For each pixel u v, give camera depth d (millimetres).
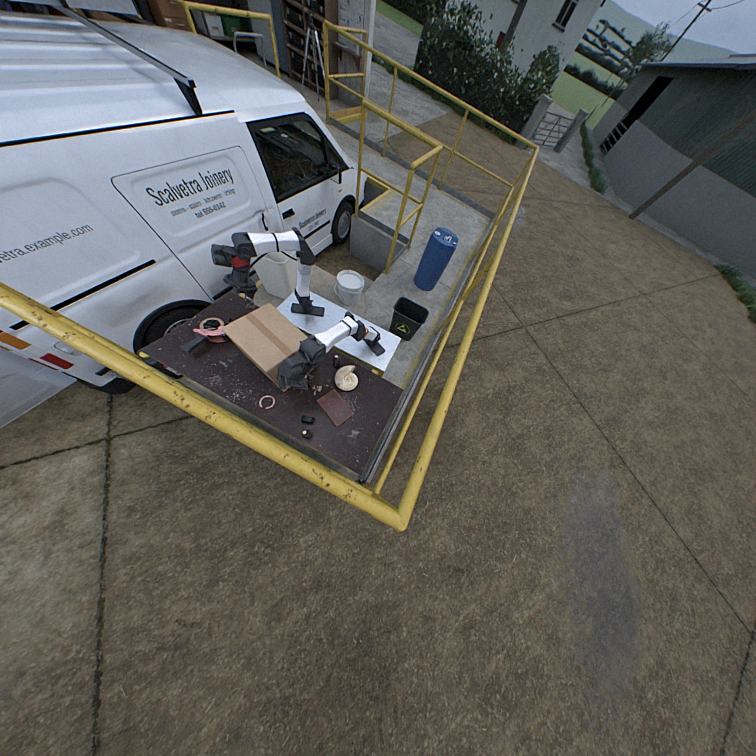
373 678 1594
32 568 1410
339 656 1597
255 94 1679
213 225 1707
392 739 1493
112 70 1254
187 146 1411
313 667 1541
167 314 1751
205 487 1816
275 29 4267
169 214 1457
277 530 1818
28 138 969
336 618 1681
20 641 1286
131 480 1716
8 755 1135
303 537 1842
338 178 2484
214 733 1322
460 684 1702
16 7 2834
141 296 1509
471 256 3461
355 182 3057
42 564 1428
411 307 2137
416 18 23398
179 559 1599
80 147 1084
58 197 1079
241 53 4648
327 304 1286
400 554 1971
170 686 1353
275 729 1386
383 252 3310
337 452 926
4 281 1038
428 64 9340
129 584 1487
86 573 1459
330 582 1763
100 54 1286
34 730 1181
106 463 1721
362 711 1512
